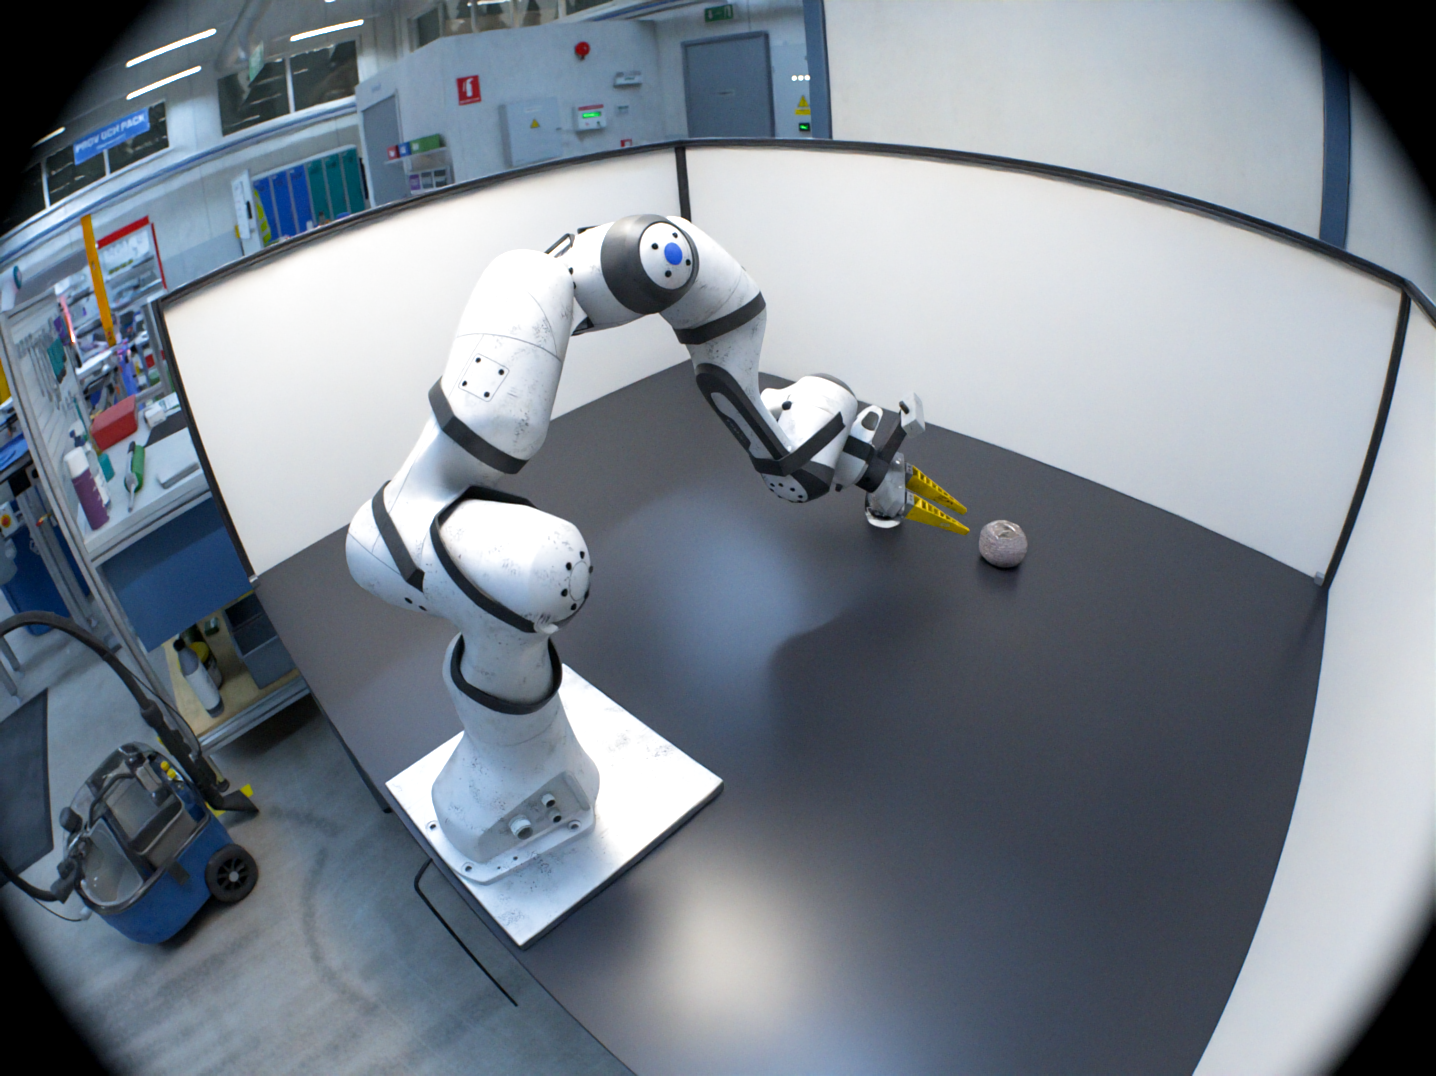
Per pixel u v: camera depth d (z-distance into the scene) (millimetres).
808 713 929
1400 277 655
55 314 1493
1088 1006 553
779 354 1785
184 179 7350
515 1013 1252
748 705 949
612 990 635
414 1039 1178
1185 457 1160
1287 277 846
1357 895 341
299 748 1865
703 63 5303
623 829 783
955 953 636
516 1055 1169
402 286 1298
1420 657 413
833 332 1635
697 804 809
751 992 627
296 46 7538
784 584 1147
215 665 1792
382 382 1352
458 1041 1186
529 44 4768
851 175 1378
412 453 619
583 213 1539
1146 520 1218
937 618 1055
